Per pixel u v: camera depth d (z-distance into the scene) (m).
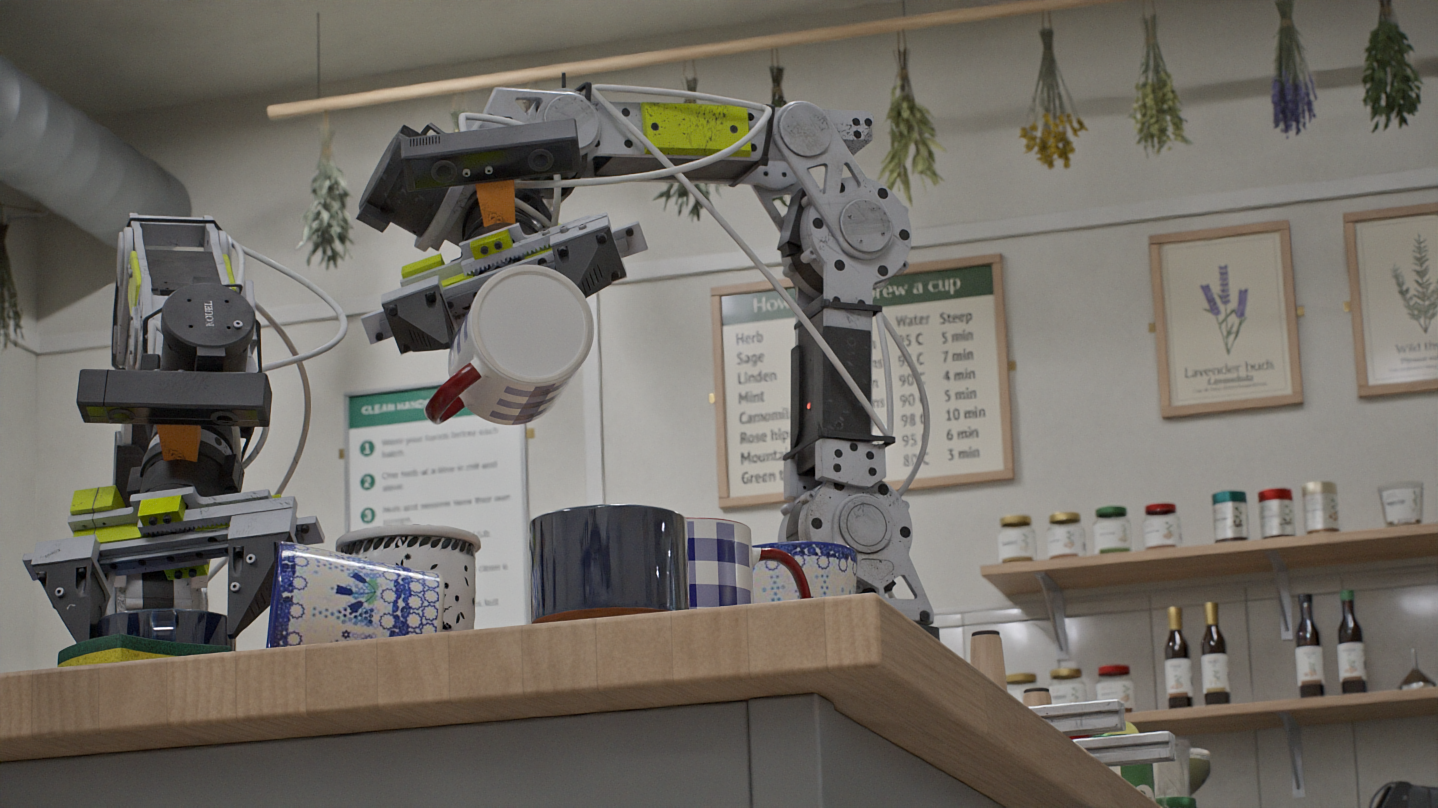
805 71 7.231
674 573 1.800
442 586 1.900
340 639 1.870
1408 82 6.402
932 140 6.652
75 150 7.030
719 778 1.744
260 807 1.814
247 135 7.588
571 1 7.126
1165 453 6.834
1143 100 6.565
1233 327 6.838
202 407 2.077
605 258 2.182
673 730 1.757
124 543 2.101
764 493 7.052
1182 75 6.988
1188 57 6.992
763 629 1.686
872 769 1.865
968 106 7.108
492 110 2.300
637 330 7.218
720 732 1.749
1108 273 6.946
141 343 2.179
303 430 2.470
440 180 2.241
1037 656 6.823
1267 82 6.933
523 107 7.405
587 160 2.327
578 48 7.396
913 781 1.968
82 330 7.606
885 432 2.352
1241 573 6.732
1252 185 6.897
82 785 1.847
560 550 1.790
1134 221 6.948
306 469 7.374
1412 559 6.647
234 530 2.074
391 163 2.272
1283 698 6.664
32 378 7.594
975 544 6.908
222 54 7.349
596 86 2.334
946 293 7.028
